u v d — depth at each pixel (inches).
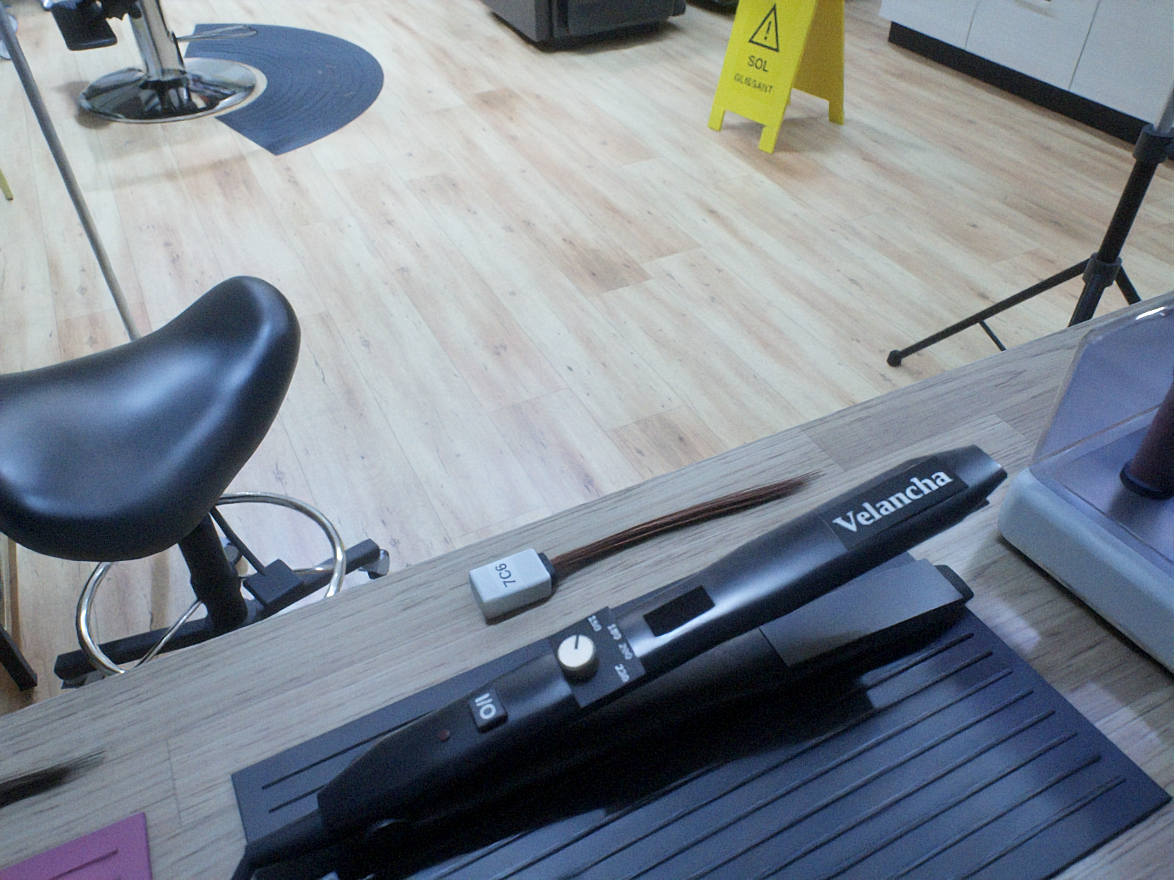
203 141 117.01
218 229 99.71
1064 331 23.64
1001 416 21.15
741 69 112.94
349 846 13.36
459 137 117.41
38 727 15.45
